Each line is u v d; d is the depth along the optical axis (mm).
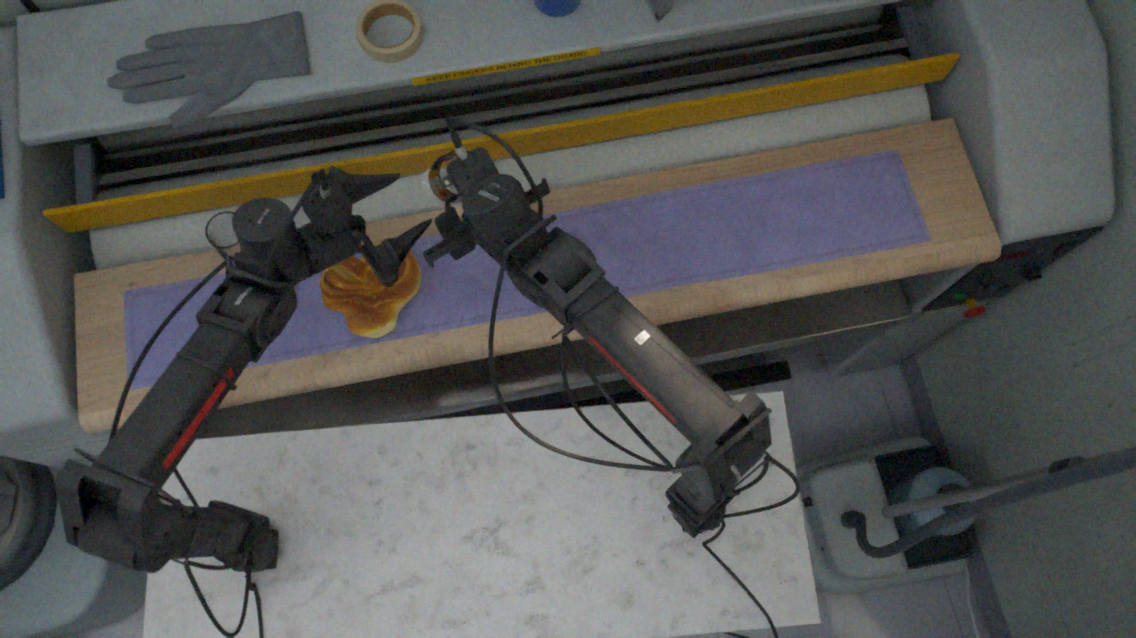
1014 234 1353
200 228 1337
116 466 774
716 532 1195
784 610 1164
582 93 1387
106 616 1954
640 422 1241
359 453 1223
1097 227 1381
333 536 1188
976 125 1364
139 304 1285
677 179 1359
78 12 1313
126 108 1264
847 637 2089
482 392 1645
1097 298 1484
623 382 2276
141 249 1330
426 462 1220
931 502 1652
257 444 1226
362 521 1195
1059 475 1111
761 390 2274
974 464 2010
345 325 1277
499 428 1236
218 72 1268
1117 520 1546
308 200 921
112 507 816
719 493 835
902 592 2122
